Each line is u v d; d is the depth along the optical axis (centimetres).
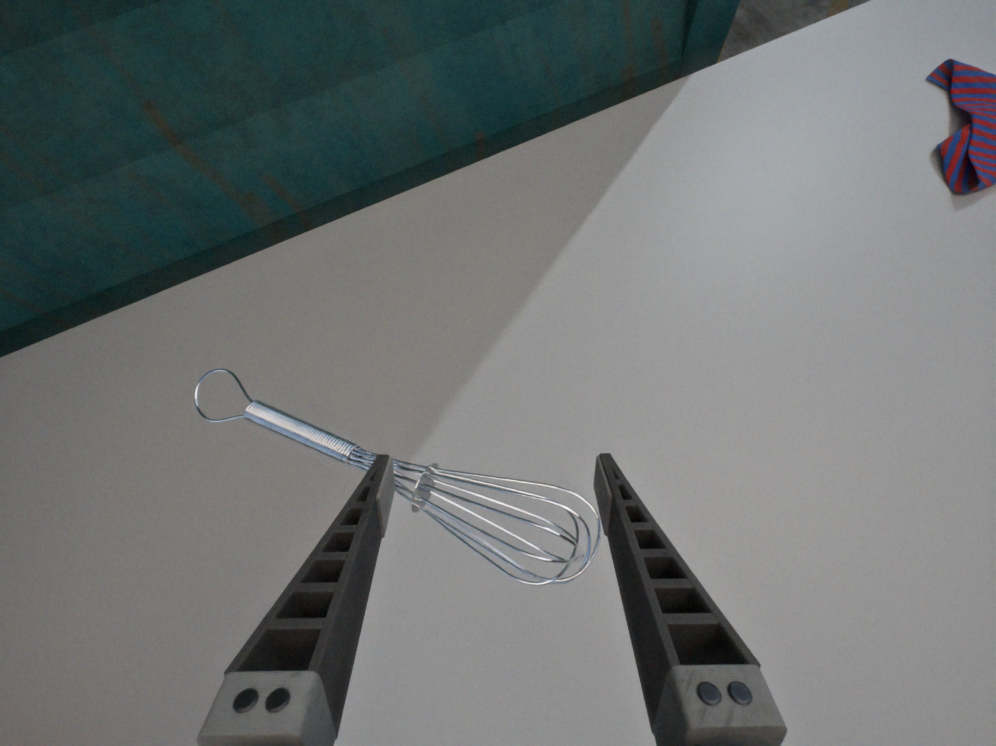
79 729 37.5
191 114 45.5
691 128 53.7
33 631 40.0
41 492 43.7
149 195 49.5
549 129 62.5
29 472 44.3
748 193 50.6
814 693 36.2
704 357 45.0
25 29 35.4
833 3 175.3
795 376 44.1
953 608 37.5
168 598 40.3
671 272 48.0
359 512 15.6
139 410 45.8
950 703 35.6
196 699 37.8
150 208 50.4
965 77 52.8
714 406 43.5
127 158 46.4
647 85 63.3
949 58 55.3
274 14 41.5
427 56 50.3
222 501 42.7
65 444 45.1
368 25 45.4
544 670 37.4
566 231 50.1
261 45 43.1
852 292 46.5
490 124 58.2
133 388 46.6
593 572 39.5
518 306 47.6
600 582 39.3
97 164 45.7
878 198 49.7
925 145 51.6
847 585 38.4
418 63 50.4
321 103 49.6
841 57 56.0
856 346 44.7
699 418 43.2
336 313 48.2
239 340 47.7
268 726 9.8
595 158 52.9
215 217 53.5
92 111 41.9
